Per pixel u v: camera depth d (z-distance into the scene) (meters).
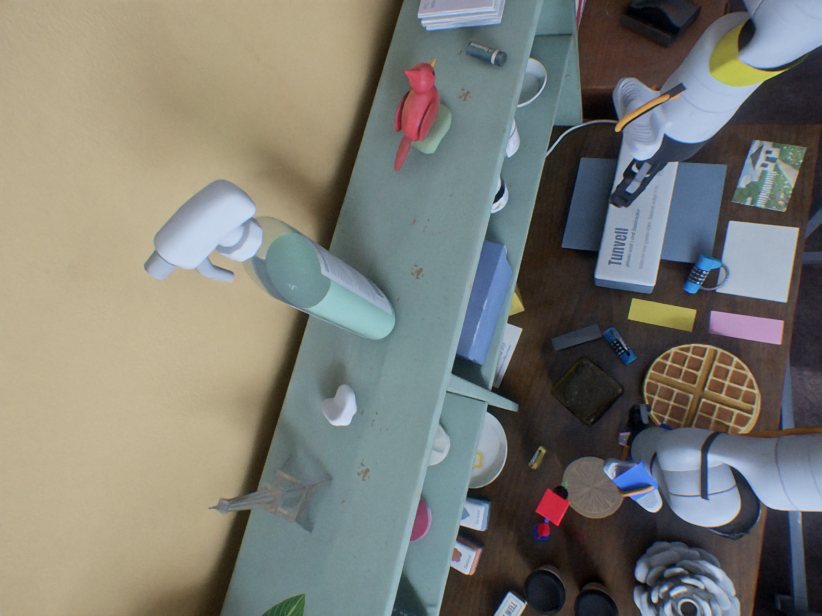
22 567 0.361
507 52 0.566
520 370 1.008
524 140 0.825
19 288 0.327
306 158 0.571
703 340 0.905
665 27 1.017
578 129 1.089
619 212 0.947
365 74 0.649
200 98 0.427
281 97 0.516
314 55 0.552
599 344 0.967
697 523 0.550
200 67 0.422
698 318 0.917
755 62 0.406
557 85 0.828
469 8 0.570
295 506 0.524
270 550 0.522
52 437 0.364
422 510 0.721
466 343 0.663
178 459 0.477
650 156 0.527
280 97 0.515
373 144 0.602
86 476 0.394
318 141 0.585
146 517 0.454
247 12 0.457
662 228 0.912
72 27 0.328
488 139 0.548
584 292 1.001
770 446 0.499
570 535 0.905
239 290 0.511
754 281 0.898
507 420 0.994
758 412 0.835
